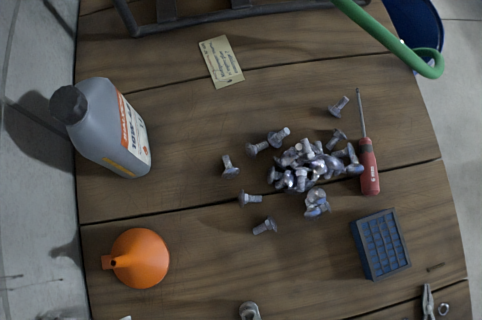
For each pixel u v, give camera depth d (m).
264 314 0.462
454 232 0.478
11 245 0.321
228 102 0.542
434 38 0.934
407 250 0.441
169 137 0.531
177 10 0.593
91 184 0.517
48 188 0.433
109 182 0.517
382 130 0.523
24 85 0.397
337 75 0.549
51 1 0.488
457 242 0.474
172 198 0.508
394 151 0.514
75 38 0.592
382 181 0.503
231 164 0.503
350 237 0.485
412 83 0.543
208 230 0.495
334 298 0.464
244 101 0.542
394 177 0.504
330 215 0.494
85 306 0.463
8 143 0.349
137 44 0.577
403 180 0.502
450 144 1.331
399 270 0.435
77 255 0.481
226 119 0.535
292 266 0.478
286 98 0.541
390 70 0.550
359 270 0.472
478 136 1.335
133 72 0.563
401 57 0.506
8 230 0.322
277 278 0.475
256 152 0.505
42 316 0.344
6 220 0.322
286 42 0.567
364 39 0.566
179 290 0.474
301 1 0.565
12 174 0.349
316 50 0.562
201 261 0.484
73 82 0.569
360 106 0.522
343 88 0.543
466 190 1.278
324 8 0.578
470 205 1.261
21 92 0.389
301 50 0.562
